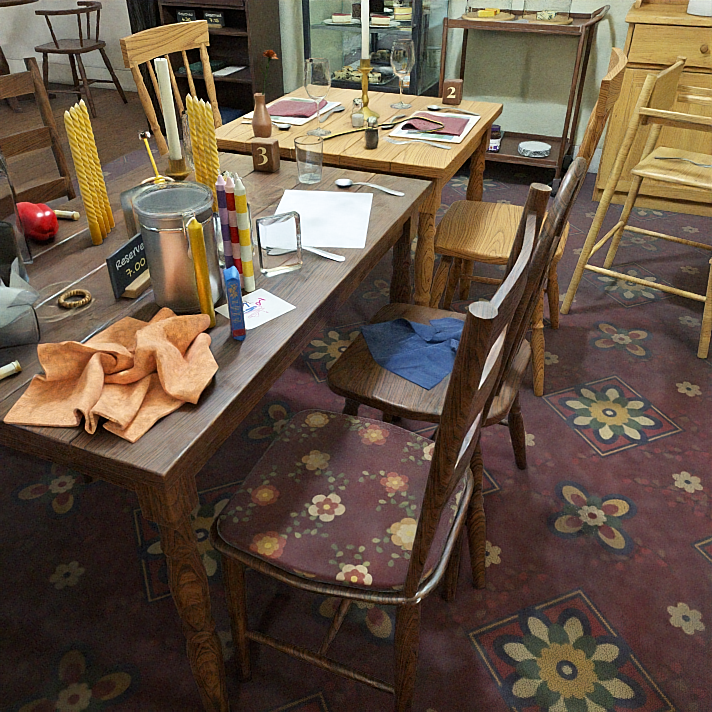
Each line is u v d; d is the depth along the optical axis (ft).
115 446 2.784
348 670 3.906
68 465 3.191
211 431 2.919
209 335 3.486
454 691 4.363
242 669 4.323
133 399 2.932
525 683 4.404
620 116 10.422
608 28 11.193
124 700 4.328
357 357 4.935
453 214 7.143
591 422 6.581
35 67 5.759
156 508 2.961
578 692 4.352
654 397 6.902
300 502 3.757
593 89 11.775
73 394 3.041
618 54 5.914
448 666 4.505
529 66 11.991
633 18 9.645
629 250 9.763
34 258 4.249
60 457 3.181
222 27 13.025
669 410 6.727
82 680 4.441
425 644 4.639
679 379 7.156
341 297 4.431
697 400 6.857
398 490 3.828
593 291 8.759
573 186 3.660
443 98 7.292
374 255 4.427
